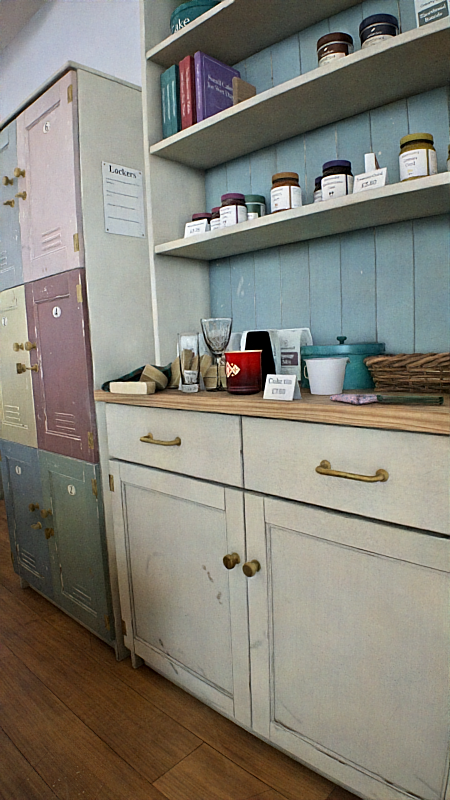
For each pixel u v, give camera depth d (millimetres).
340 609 894
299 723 999
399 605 807
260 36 1274
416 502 759
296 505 928
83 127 1312
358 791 966
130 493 1335
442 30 808
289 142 1330
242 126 1242
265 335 1126
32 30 2442
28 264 1552
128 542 1370
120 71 1948
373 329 1230
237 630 1087
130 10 1861
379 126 1145
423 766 800
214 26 1220
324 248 1299
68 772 1064
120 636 1507
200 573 1166
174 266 1499
